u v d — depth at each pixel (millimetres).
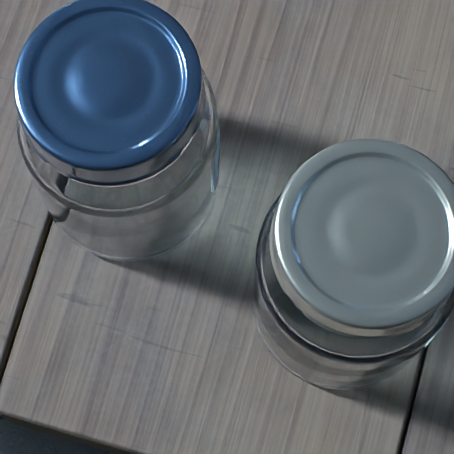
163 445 439
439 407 443
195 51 374
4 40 483
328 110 474
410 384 445
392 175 363
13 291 455
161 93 371
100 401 444
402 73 478
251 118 473
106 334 450
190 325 451
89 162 364
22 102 369
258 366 447
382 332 356
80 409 443
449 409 442
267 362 447
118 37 376
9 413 443
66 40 376
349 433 440
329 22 484
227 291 455
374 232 358
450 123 472
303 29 483
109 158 364
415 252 357
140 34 376
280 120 473
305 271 355
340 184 363
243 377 446
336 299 353
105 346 449
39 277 456
